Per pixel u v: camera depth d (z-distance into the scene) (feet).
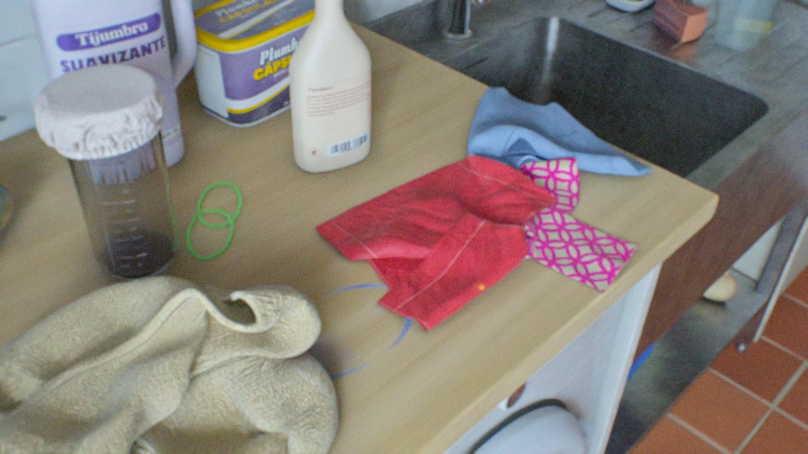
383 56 3.866
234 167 3.110
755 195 4.377
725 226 4.219
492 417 2.971
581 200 3.021
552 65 5.220
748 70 4.592
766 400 6.516
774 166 4.386
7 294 2.532
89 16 2.589
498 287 2.635
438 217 2.854
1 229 2.701
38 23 2.596
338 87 2.896
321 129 2.972
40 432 1.851
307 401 2.105
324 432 2.058
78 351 2.165
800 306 7.382
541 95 5.354
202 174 3.067
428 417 2.219
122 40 2.694
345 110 2.970
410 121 3.415
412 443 2.150
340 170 3.118
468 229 2.756
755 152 3.910
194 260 2.686
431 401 2.262
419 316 2.463
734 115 4.500
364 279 2.642
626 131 5.039
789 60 4.725
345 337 2.440
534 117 3.355
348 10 4.287
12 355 2.084
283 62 3.303
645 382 5.756
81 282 2.586
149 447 1.991
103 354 2.107
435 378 2.327
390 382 2.310
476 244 2.712
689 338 6.107
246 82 3.204
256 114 3.323
